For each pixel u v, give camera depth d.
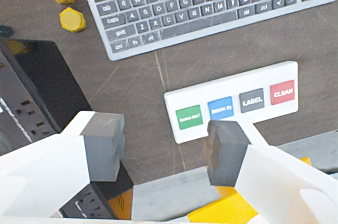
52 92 0.256
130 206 0.362
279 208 0.053
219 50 0.365
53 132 0.239
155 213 1.624
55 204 0.054
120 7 0.303
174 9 0.314
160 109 0.388
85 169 0.060
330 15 0.369
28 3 0.306
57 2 0.310
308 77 0.404
